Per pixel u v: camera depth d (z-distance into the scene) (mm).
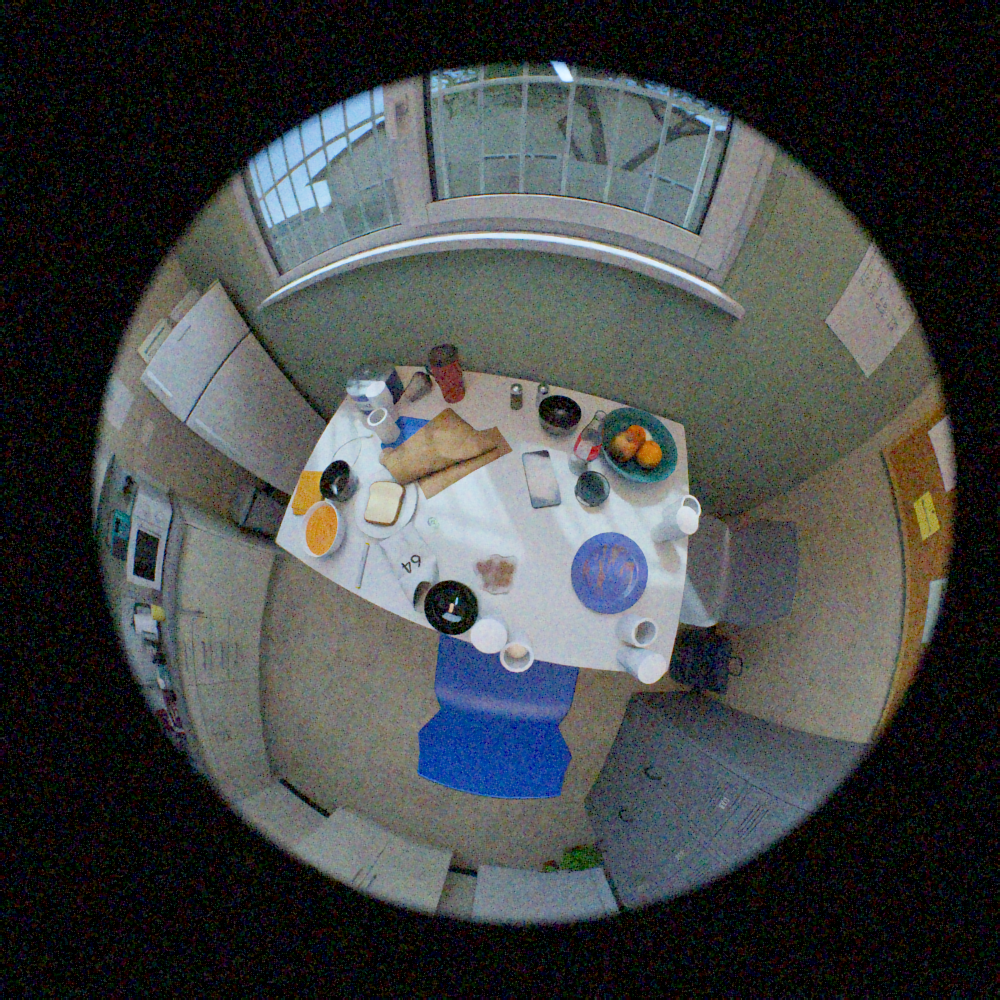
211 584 503
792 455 587
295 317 538
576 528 575
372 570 520
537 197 258
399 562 509
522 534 567
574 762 813
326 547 488
